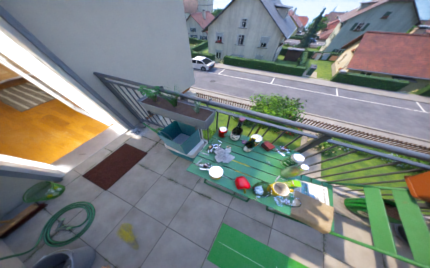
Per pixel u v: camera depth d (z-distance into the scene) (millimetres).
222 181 766
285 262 975
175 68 2160
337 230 1108
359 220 1156
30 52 918
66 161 1562
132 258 994
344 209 1215
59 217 1176
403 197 694
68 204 1248
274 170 816
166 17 1608
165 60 1906
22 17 808
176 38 1889
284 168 826
